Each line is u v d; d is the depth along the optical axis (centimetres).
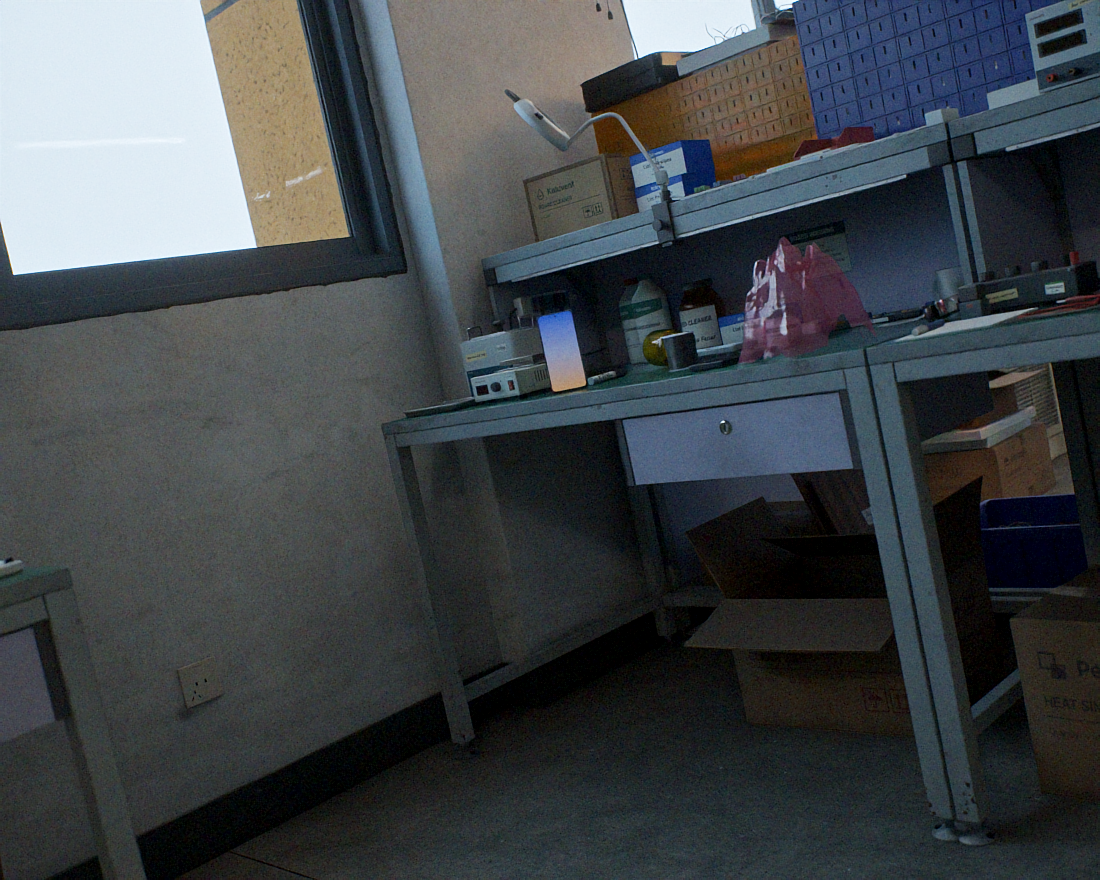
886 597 268.1
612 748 261.1
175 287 254.0
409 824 242.6
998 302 196.9
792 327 226.8
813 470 193.7
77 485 235.2
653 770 243.7
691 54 295.9
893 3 255.3
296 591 267.4
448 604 297.2
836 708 242.5
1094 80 190.2
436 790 258.4
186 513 250.7
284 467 268.2
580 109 332.2
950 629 183.9
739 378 199.3
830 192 226.7
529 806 238.7
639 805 227.8
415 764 277.9
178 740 244.8
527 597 301.1
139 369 246.4
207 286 259.3
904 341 178.1
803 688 246.7
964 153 206.9
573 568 313.4
